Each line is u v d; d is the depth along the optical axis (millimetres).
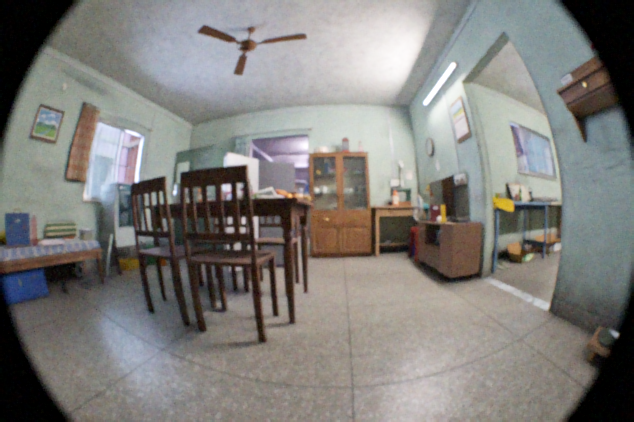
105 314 818
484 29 873
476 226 1751
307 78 2968
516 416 160
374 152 3832
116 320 821
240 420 433
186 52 1782
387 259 3205
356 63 2529
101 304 918
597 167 257
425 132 3158
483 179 1712
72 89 770
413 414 432
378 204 3831
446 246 1896
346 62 2520
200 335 1007
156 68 1843
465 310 1167
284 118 3969
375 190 3834
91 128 1362
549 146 2199
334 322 1309
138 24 857
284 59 2419
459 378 545
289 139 5986
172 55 1726
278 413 505
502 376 413
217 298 1650
